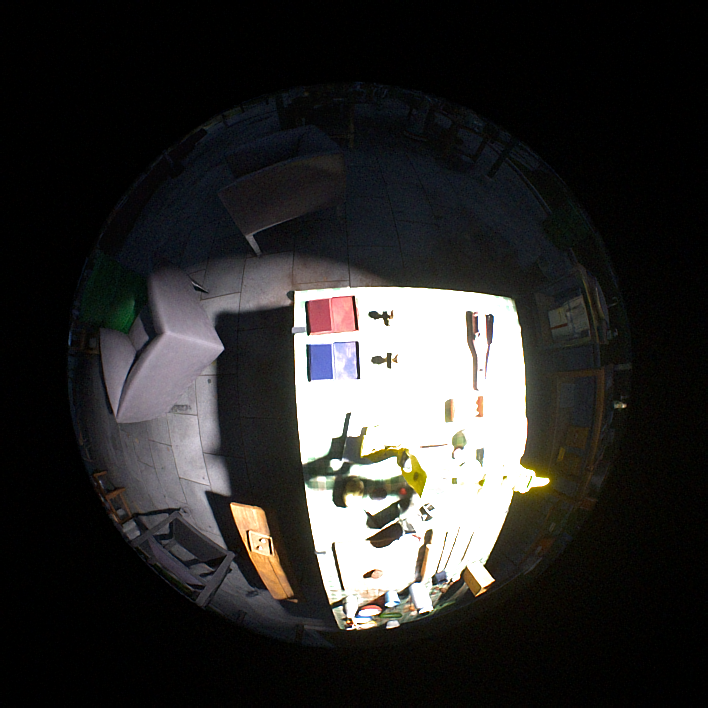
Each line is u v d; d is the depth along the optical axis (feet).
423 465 1.074
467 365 1.861
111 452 3.715
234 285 4.280
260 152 2.438
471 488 0.950
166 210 4.513
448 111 2.335
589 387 4.361
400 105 5.959
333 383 1.822
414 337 1.867
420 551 1.698
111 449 3.730
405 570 1.619
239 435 4.047
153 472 3.834
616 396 3.001
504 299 1.930
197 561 3.550
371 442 1.519
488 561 3.800
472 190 4.754
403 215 4.516
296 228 4.418
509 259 4.536
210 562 3.057
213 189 4.559
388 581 1.598
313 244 4.387
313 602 3.594
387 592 1.605
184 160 4.985
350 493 1.610
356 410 1.810
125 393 1.722
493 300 1.923
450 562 1.651
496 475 0.924
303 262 4.343
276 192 2.582
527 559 2.329
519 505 4.005
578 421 4.244
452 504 1.752
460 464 1.790
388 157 4.766
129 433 3.887
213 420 4.050
